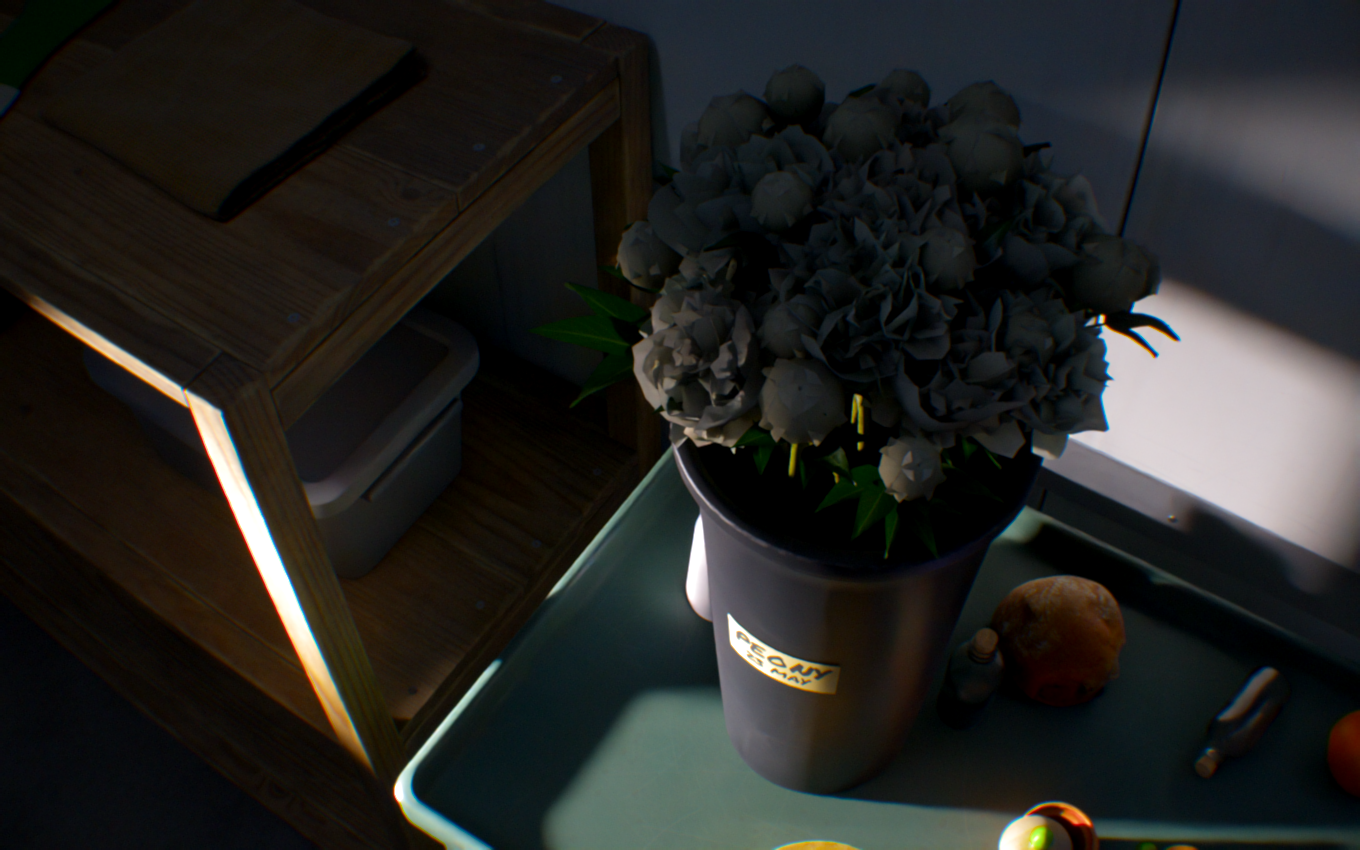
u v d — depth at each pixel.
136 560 1.238
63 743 1.770
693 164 0.621
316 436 1.131
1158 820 0.894
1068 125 0.856
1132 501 1.056
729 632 0.793
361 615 1.203
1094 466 1.054
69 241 0.854
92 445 1.332
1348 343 0.834
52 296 0.819
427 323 1.209
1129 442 1.018
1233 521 1.004
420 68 0.961
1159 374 0.955
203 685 1.688
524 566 1.240
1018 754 0.934
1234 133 0.784
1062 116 0.854
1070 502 1.103
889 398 0.574
